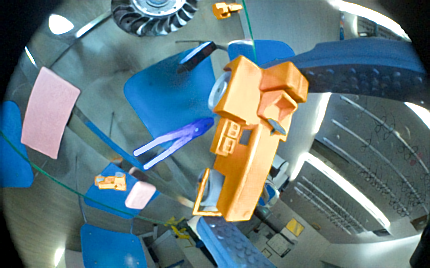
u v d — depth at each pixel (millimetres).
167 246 1893
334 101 705
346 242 1668
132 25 103
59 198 562
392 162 395
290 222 3109
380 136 477
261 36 823
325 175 1302
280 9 488
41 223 379
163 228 1928
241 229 3023
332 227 1927
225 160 58
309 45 595
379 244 720
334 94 667
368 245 973
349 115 656
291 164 1967
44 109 73
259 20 687
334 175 1262
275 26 651
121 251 469
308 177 1639
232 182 50
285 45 268
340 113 720
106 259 350
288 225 3083
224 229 59
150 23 122
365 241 1083
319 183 1492
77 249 832
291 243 2060
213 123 348
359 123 609
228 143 55
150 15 100
